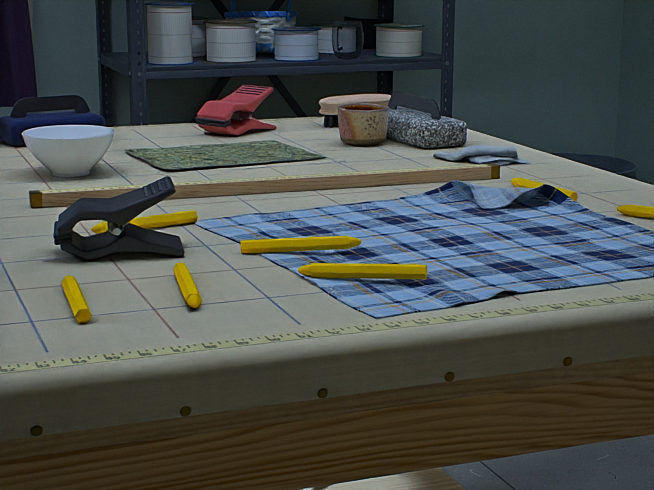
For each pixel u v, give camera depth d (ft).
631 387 3.923
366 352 3.253
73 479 3.338
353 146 6.227
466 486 9.206
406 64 11.433
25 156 5.916
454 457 3.749
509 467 9.538
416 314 3.457
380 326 3.345
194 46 11.444
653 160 13.608
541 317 3.451
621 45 13.992
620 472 9.459
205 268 3.931
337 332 3.293
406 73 13.153
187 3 10.821
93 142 5.312
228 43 10.949
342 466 3.620
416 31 11.527
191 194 4.977
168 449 3.415
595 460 9.673
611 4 13.834
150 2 10.959
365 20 12.302
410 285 3.733
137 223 4.415
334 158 5.888
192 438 3.433
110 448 3.355
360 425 3.610
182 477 3.449
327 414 3.265
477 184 4.910
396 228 4.465
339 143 6.316
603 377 3.553
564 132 13.990
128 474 3.390
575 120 14.005
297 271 3.874
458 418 3.723
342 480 3.630
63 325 3.353
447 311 3.486
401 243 4.246
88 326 3.345
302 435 3.551
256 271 3.897
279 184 5.085
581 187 5.218
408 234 4.375
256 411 3.191
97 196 4.858
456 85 13.389
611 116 14.159
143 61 10.572
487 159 5.734
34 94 11.595
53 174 5.426
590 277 3.813
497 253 4.115
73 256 4.074
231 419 3.171
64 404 2.993
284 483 3.565
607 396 3.898
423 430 3.690
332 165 5.708
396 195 5.049
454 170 5.323
